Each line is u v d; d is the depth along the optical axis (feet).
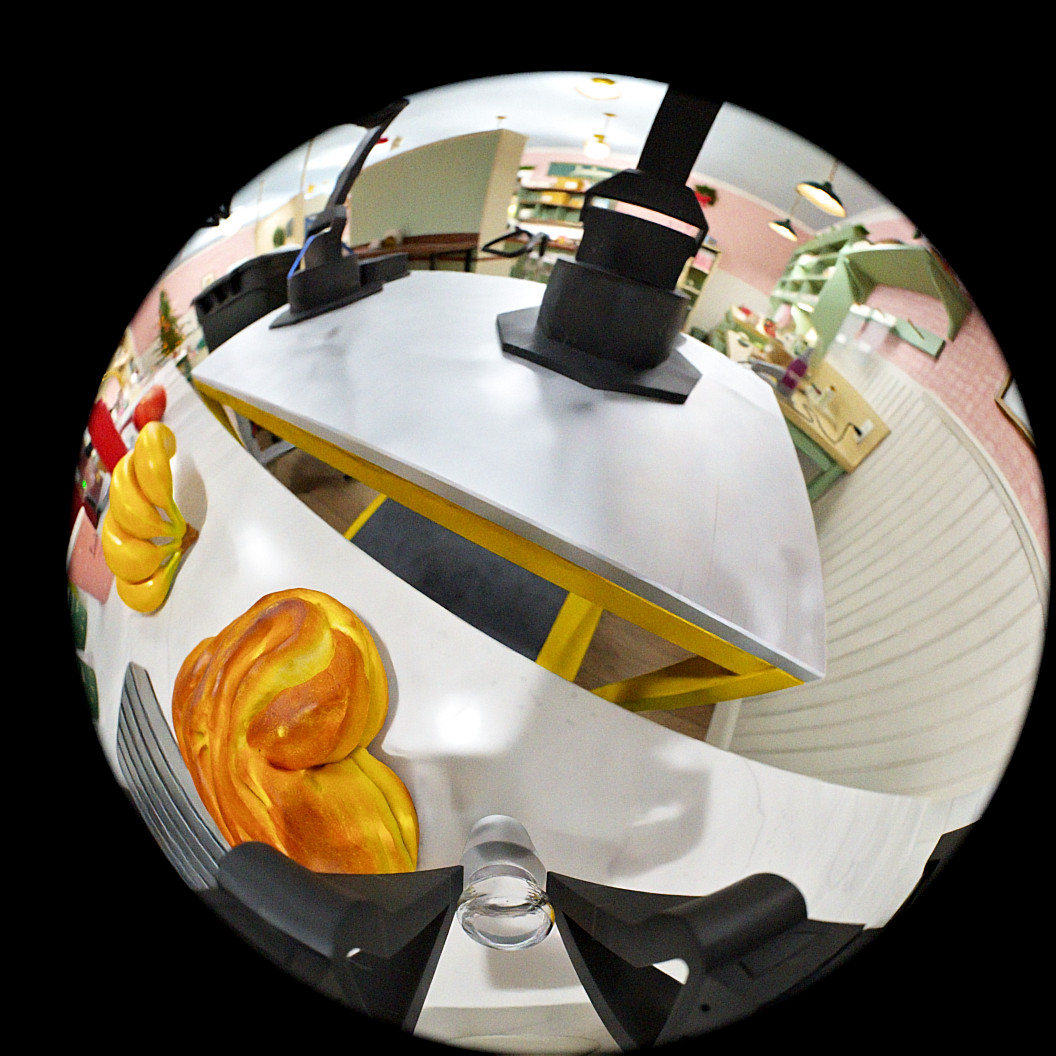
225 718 0.174
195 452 0.444
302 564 0.421
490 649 0.437
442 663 0.411
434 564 2.753
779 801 0.374
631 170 0.247
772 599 0.457
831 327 2.986
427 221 2.602
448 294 0.930
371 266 0.887
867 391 2.271
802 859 0.292
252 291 1.517
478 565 2.844
